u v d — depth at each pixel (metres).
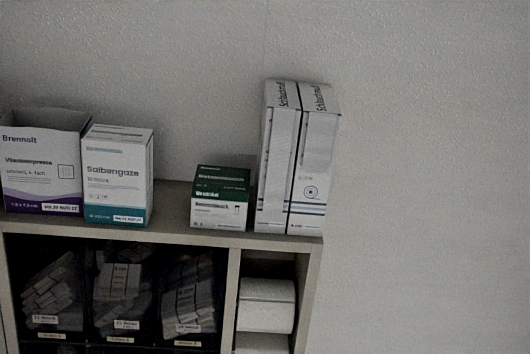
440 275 1.148
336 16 0.898
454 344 1.240
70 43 0.906
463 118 0.987
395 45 0.922
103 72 0.930
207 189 0.858
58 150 0.830
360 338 1.224
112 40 0.906
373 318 1.198
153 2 0.880
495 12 0.902
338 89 0.955
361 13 0.897
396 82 0.952
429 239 1.106
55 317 0.956
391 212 1.074
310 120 0.805
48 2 0.875
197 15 0.891
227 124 0.980
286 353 1.003
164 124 0.976
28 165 0.839
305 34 0.910
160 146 0.996
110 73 0.931
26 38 0.900
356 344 1.232
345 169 1.028
